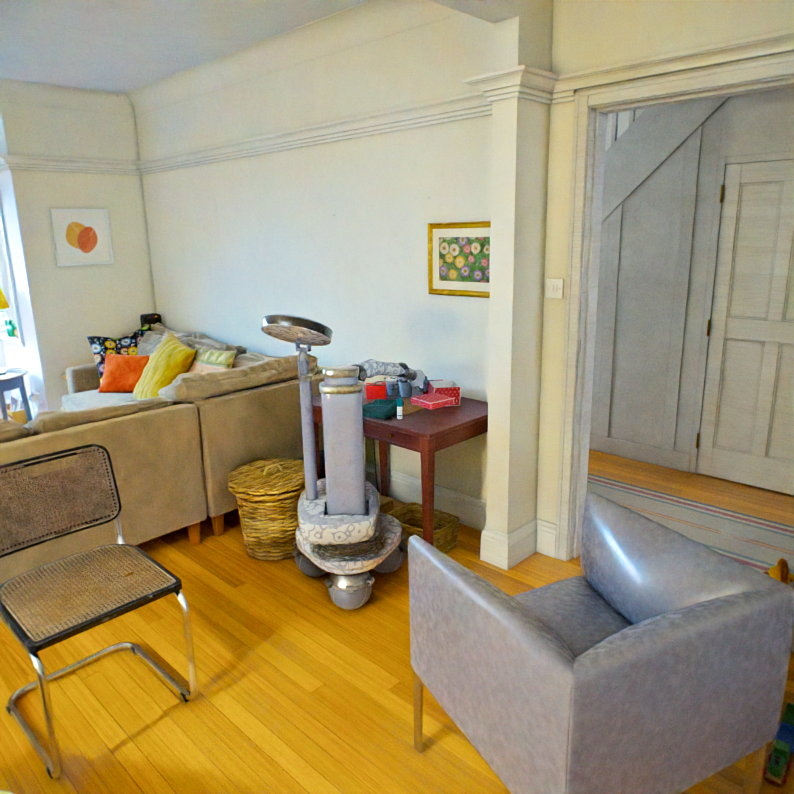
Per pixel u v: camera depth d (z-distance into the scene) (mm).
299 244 4071
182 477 3172
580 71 2512
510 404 2858
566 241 2790
